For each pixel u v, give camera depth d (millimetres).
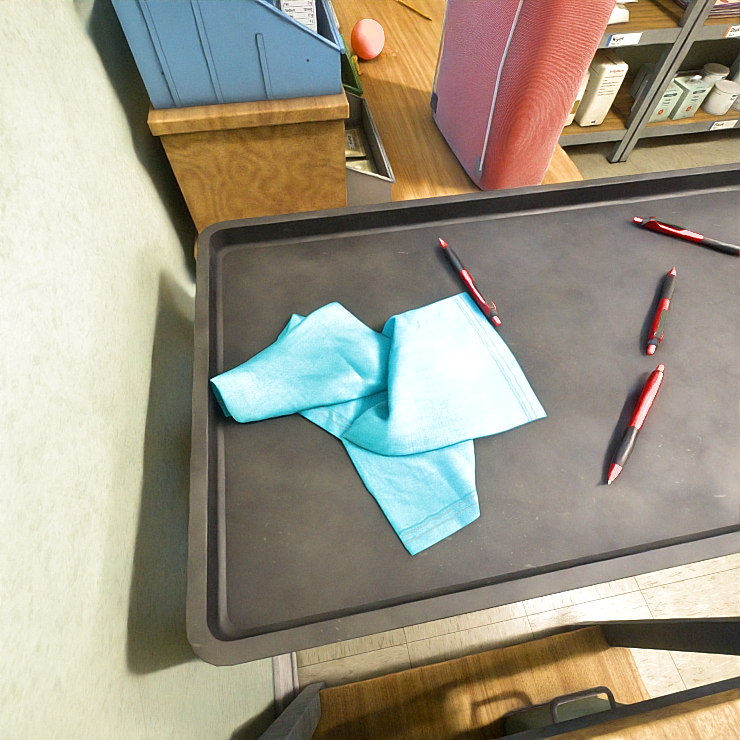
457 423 387
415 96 892
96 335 368
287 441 390
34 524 260
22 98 314
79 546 300
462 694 820
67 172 362
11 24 315
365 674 980
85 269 367
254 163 567
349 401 410
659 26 1587
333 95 526
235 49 469
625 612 1051
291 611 319
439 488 363
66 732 260
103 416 359
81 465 318
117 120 490
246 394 395
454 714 804
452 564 337
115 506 356
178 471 511
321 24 596
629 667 846
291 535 347
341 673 980
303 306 474
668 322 468
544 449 389
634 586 1081
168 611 426
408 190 727
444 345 424
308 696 761
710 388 424
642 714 291
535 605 1057
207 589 302
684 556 314
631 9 1668
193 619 290
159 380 496
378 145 711
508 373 428
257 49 473
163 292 556
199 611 292
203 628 287
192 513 327
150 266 523
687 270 510
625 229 547
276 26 458
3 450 245
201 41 457
